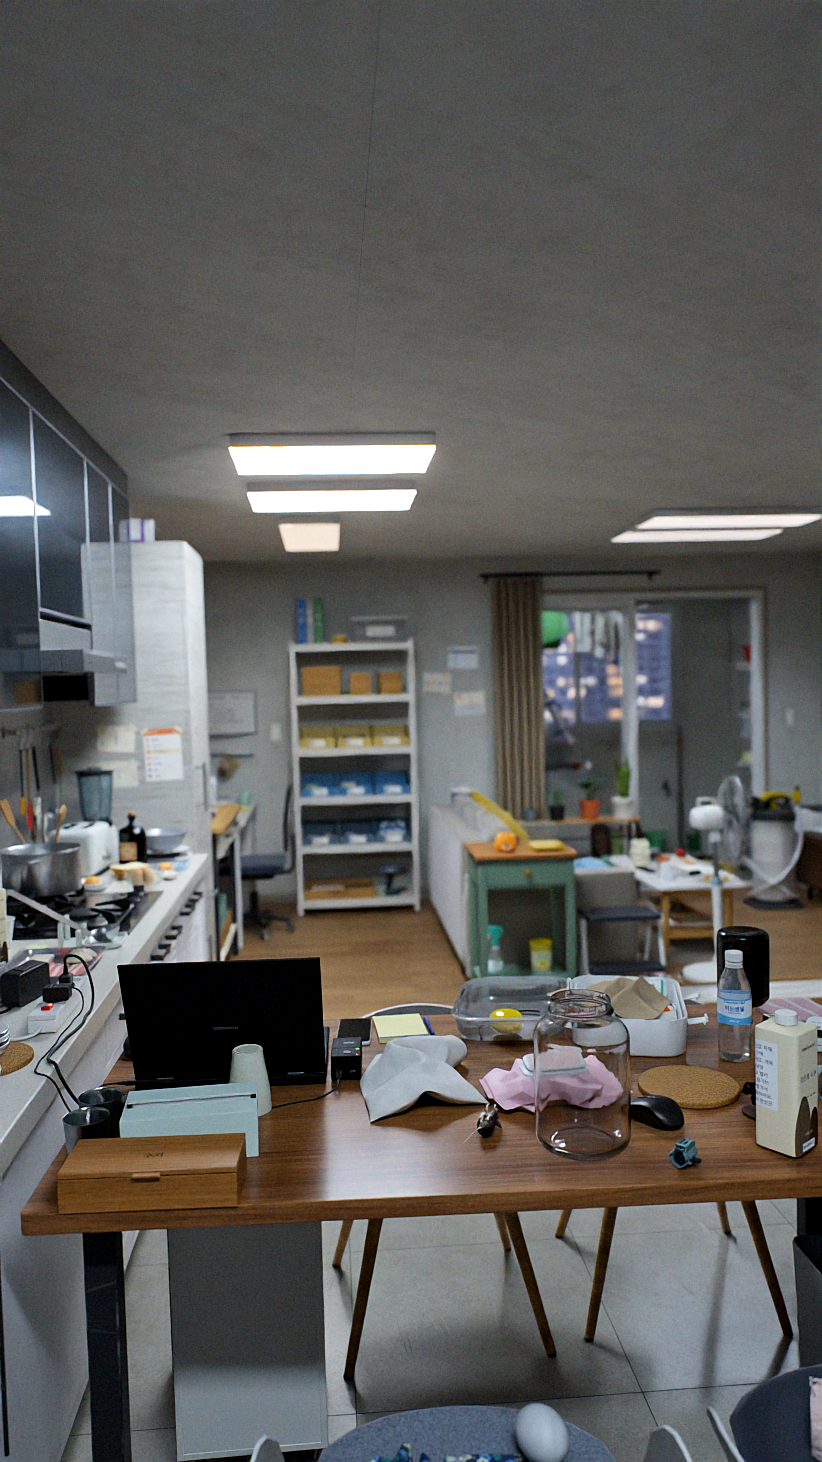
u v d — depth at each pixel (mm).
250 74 1431
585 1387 2145
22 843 3615
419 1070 1820
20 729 3482
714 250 2061
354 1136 1701
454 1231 2771
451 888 5331
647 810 8891
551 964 4732
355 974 5277
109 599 3597
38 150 1615
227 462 3858
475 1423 1364
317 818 7018
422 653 7012
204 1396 1888
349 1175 1565
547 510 5128
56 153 1625
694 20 1339
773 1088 1593
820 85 1494
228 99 1490
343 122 1558
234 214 1850
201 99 1488
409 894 6778
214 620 6901
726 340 2614
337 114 1536
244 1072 1789
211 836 4686
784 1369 2184
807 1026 1601
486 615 7030
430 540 6079
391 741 6667
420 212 1861
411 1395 2135
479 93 1491
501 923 4803
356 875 7057
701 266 2140
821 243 2042
